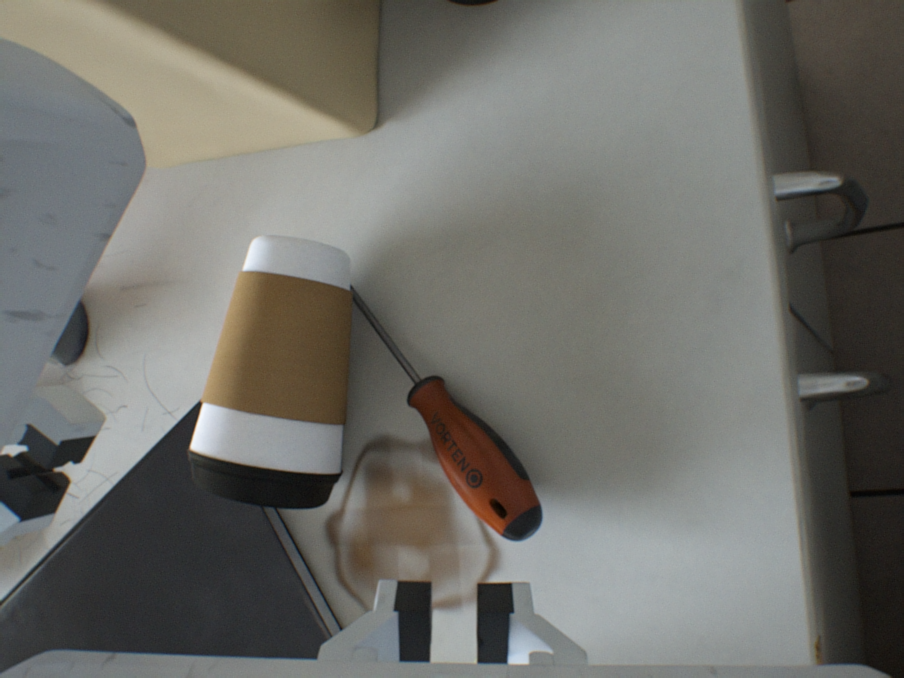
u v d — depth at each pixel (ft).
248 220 1.379
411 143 1.240
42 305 0.557
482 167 1.183
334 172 1.303
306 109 1.156
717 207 1.029
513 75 1.168
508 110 1.169
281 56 1.061
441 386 1.154
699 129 1.044
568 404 1.105
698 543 1.018
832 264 3.238
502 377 1.151
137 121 1.223
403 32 1.258
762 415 0.991
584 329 1.101
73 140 0.498
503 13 1.181
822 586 1.529
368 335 1.257
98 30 0.912
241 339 1.123
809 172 1.278
